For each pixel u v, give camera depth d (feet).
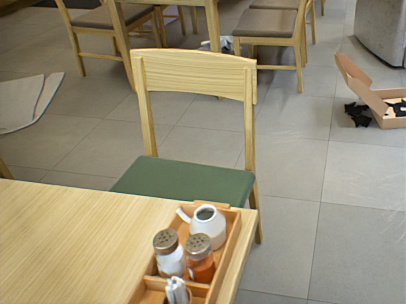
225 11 12.916
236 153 6.509
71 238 2.251
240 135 6.945
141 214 2.405
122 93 8.245
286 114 7.532
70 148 6.634
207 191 3.809
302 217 5.318
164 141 6.798
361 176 6.019
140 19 8.612
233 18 12.317
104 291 1.969
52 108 7.737
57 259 2.130
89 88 8.434
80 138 6.878
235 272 2.060
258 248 4.887
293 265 4.677
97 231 2.294
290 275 4.563
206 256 1.881
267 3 9.055
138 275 2.046
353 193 5.706
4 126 7.142
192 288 1.882
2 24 11.889
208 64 3.908
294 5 8.920
